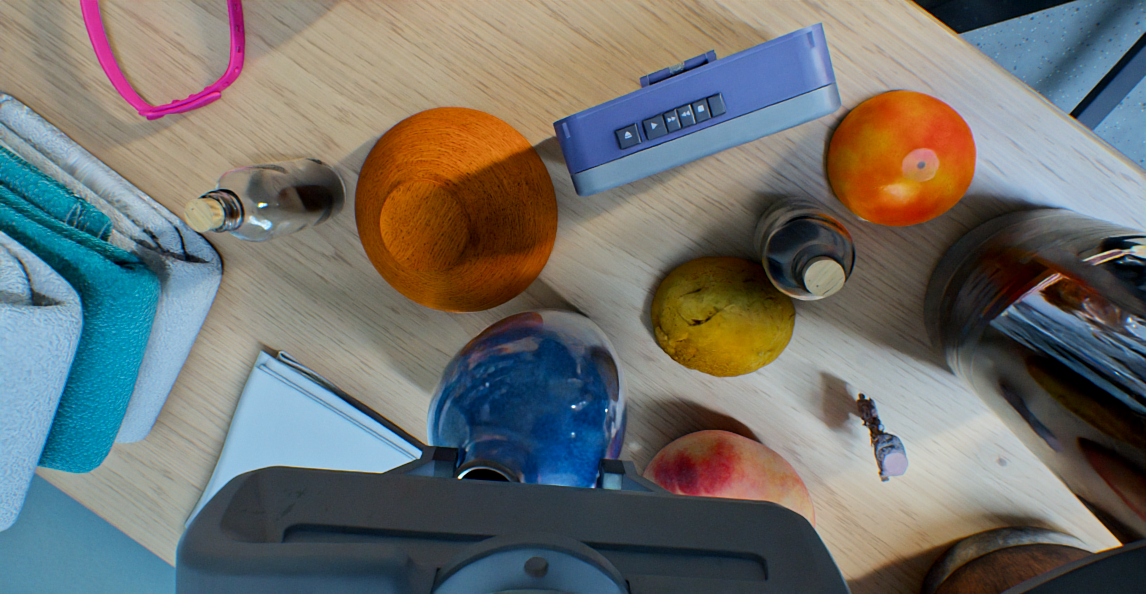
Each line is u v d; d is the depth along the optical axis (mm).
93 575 488
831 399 372
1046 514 369
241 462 441
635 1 330
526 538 170
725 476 326
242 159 395
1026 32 1020
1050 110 312
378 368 420
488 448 259
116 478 489
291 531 188
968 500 375
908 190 303
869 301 352
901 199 307
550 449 271
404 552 165
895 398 365
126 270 340
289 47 369
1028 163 320
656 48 335
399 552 164
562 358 286
